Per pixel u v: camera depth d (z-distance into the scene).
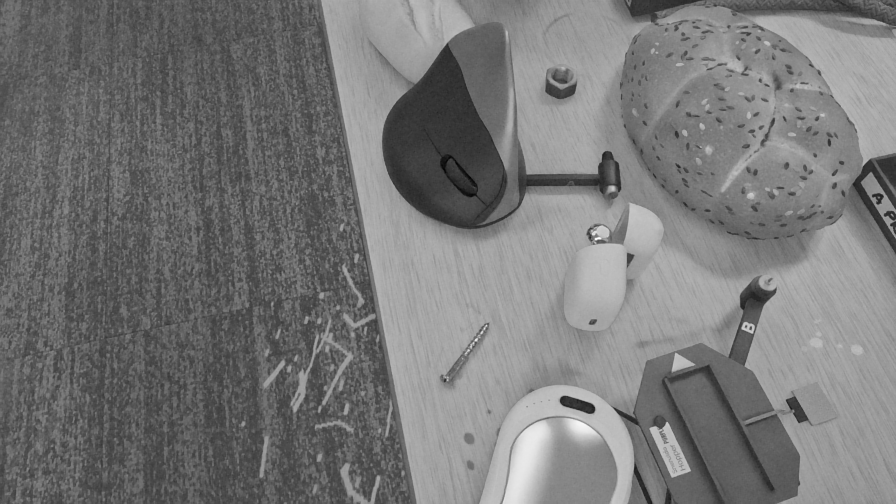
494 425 0.319
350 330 1.047
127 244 1.134
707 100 0.341
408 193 0.372
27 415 0.998
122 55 1.344
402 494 0.928
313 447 0.963
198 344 1.044
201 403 0.999
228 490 0.938
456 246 0.366
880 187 0.355
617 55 0.428
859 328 0.336
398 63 0.403
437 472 0.310
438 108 0.365
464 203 0.357
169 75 1.314
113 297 1.087
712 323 0.340
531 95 0.415
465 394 0.327
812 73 0.354
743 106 0.336
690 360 0.306
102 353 1.042
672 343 0.336
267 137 1.233
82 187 1.193
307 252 1.115
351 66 0.431
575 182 0.377
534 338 0.339
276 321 1.058
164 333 1.054
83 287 1.098
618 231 0.346
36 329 1.065
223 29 1.369
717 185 0.339
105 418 0.993
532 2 0.454
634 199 0.377
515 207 0.363
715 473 0.282
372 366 1.018
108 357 1.038
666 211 0.372
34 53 1.354
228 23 1.377
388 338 0.342
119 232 1.146
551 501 0.277
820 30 0.433
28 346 1.051
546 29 0.441
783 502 0.299
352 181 0.389
